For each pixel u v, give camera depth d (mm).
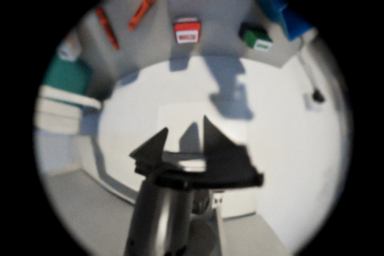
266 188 132
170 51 152
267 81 150
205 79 169
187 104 168
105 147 194
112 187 181
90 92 193
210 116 160
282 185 124
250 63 159
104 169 190
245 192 139
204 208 84
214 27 87
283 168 129
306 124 123
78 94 84
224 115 157
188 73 175
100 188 164
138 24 61
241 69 161
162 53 155
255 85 154
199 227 64
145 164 95
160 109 174
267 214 119
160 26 79
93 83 158
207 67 171
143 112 180
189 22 67
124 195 172
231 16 57
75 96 74
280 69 145
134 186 170
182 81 174
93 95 222
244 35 78
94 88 185
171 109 171
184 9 52
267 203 125
